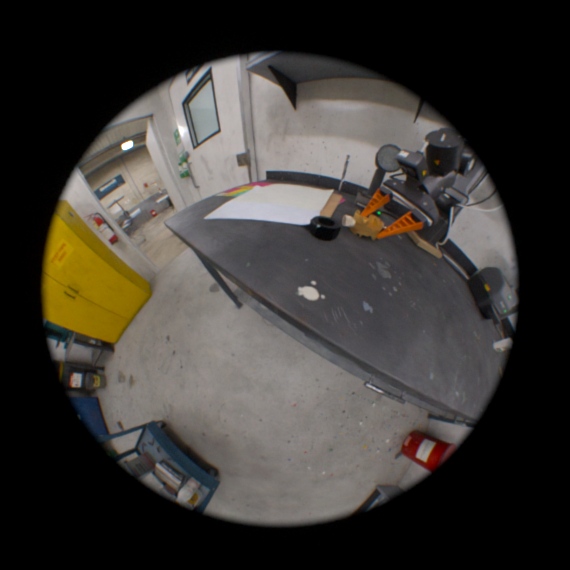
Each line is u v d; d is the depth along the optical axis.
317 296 0.115
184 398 0.576
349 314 0.104
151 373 0.626
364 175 0.307
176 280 1.261
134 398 0.409
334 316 0.104
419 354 0.070
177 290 1.173
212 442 0.393
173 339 0.856
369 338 0.089
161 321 0.946
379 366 0.074
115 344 0.666
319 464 0.299
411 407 0.409
